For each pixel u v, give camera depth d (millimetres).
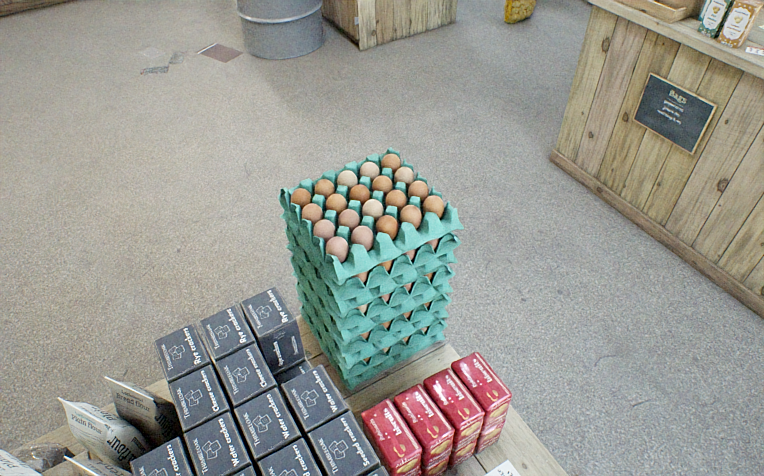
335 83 3615
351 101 3448
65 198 2863
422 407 1039
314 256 1091
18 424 1962
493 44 3941
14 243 2633
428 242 1083
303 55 3915
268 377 779
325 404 746
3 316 2316
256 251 2542
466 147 3063
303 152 3080
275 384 772
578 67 2535
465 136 3139
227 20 4394
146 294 2378
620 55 2306
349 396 1329
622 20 2231
